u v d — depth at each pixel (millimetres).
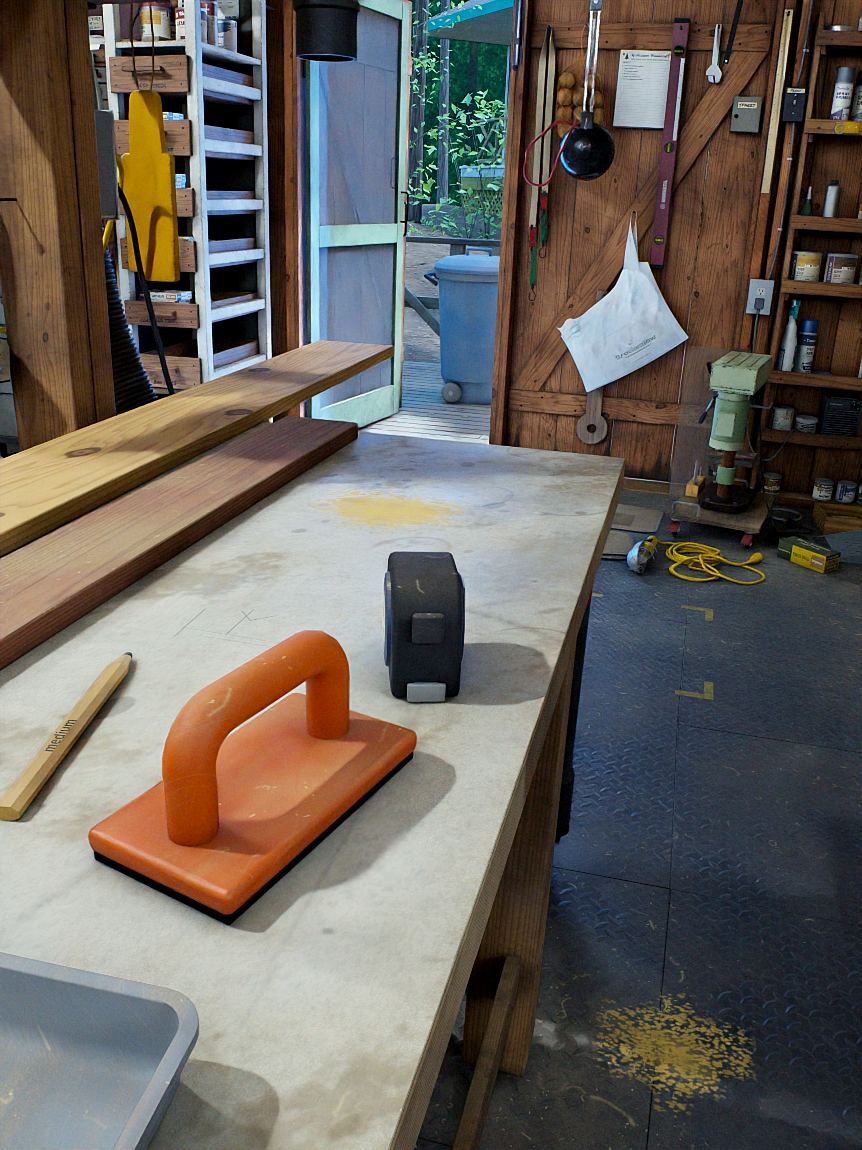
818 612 2871
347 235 4344
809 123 3319
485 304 5250
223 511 817
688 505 3538
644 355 3829
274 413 1212
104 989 306
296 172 3939
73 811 442
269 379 1347
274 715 497
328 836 432
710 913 1634
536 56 3650
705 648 2614
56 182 1051
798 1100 1283
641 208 3726
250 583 704
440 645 541
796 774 2046
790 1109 1270
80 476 878
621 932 1586
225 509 820
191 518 777
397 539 803
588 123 3353
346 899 394
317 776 447
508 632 640
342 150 4257
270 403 1198
